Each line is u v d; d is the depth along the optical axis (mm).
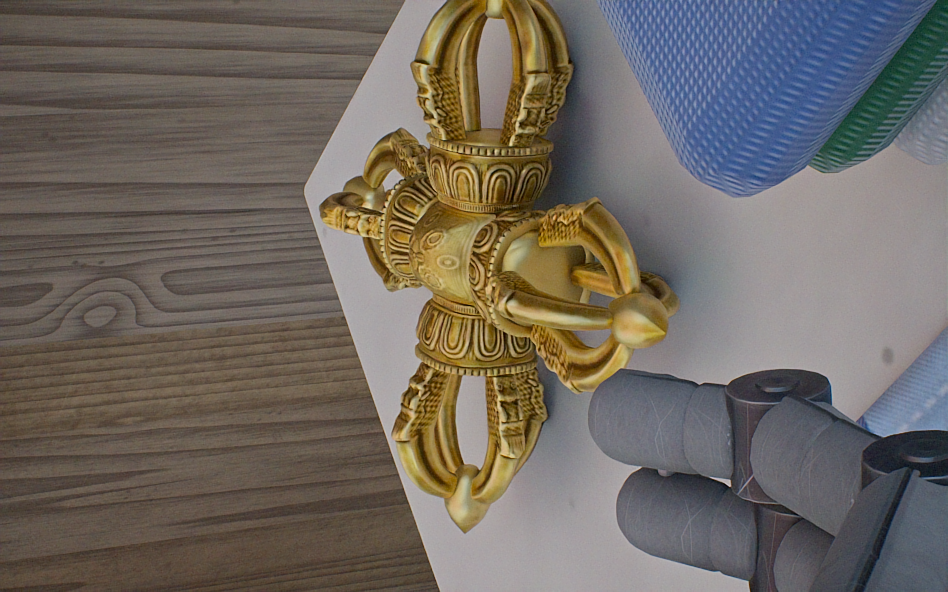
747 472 209
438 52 400
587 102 420
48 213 734
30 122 682
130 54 658
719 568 226
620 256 367
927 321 321
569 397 438
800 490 193
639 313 360
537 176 410
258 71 697
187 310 859
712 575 388
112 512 1069
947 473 173
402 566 1371
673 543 229
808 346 353
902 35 218
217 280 847
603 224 372
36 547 1069
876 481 174
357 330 547
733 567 224
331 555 1275
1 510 1013
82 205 739
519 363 422
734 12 225
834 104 225
